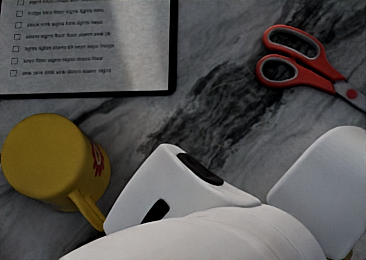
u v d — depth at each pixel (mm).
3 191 635
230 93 636
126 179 623
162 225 204
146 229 196
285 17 652
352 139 330
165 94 640
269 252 238
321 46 627
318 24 646
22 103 661
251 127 623
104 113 646
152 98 644
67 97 653
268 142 616
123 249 173
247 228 248
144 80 646
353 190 316
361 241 578
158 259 170
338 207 319
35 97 657
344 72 627
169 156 308
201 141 625
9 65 671
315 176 325
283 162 609
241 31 654
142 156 628
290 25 649
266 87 633
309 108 621
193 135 628
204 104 636
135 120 640
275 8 657
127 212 316
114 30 667
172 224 208
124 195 320
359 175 316
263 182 605
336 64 631
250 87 635
